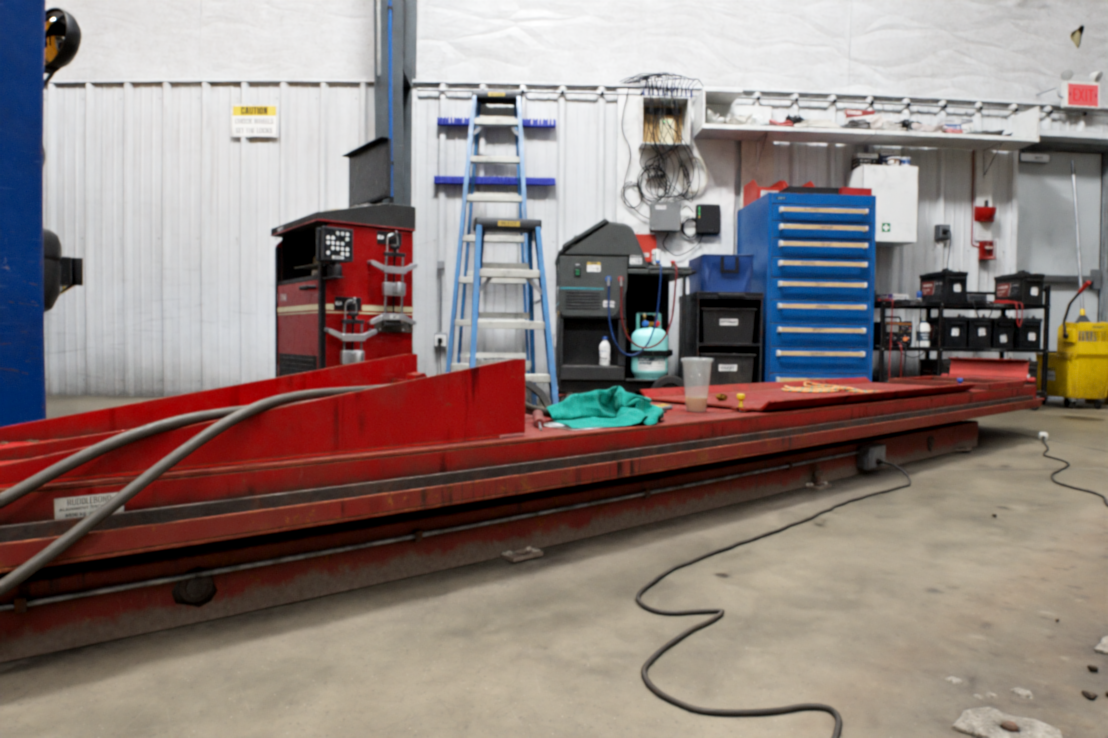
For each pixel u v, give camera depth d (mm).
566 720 874
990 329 4882
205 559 1152
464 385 1466
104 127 5321
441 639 1109
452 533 1452
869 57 5685
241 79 5311
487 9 5551
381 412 1343
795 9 5632
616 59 5612
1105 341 4967
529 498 1597
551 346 3801
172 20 5468
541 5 5556
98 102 5312
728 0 5613
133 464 1067
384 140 4021
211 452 1142
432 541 1423
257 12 5477
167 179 5338
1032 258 5828
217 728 836
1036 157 5732
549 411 1824
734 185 5470
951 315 5617
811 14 5645
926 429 2901
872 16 5662
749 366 4741
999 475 2499
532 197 5463
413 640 1104
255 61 5507
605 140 5457
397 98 4947
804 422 2213
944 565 1485
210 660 1016
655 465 1694
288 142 5376
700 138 5430
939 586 1356
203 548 1181
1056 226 5822
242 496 1157
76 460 987
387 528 1359
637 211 5418
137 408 1474
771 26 5634
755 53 5648
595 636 1128
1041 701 906
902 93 5720
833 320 4821
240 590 1189
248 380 5445
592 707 906
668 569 1438
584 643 1101
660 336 4605
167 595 1117
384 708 896
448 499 1336
